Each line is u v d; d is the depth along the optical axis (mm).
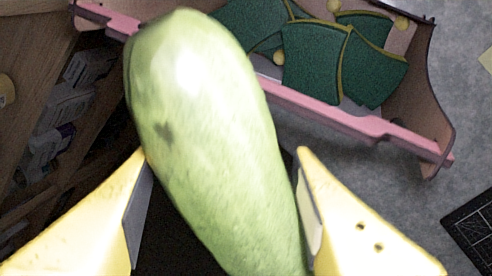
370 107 431
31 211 1246
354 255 90
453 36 449
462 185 508
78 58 964
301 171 131
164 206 1900
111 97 1157
